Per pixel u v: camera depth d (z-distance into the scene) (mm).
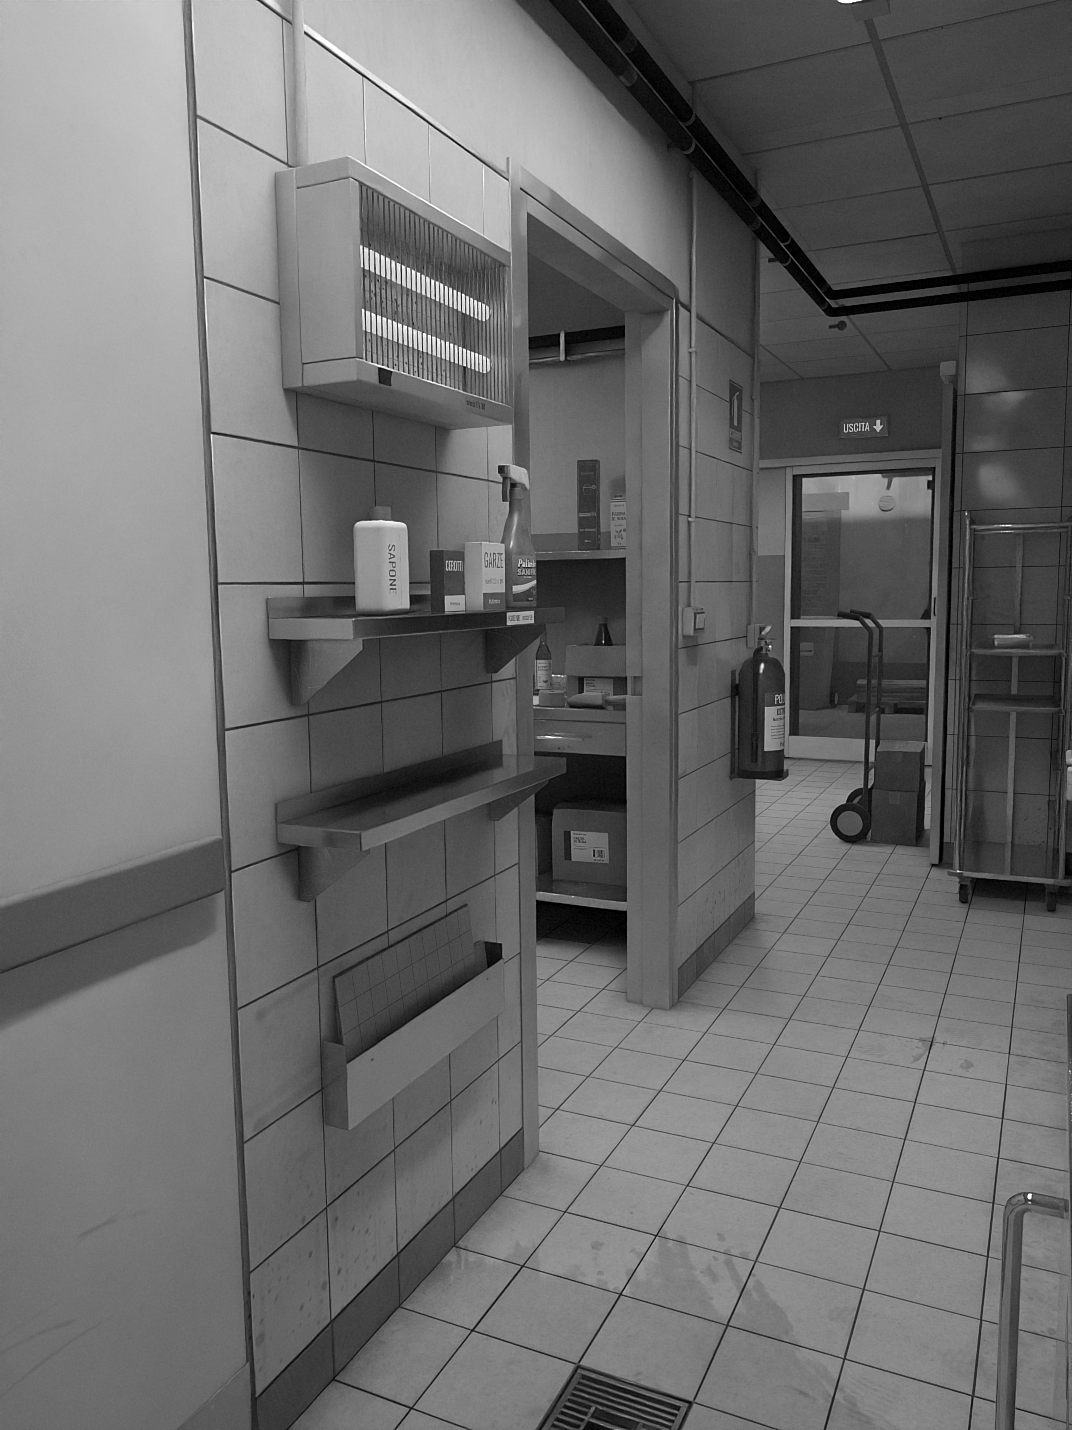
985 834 4914
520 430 2260
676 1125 2614
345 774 1754
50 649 1242
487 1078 2248
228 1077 1543
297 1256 1689
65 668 1262
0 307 1167
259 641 1553
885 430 7517
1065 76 3159
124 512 1332
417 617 1649
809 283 4393
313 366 1548
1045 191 4090
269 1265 1627
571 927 4144
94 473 1289
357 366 1520
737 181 3441
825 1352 1837
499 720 2235
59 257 1233
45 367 1221
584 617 4282
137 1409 1409
